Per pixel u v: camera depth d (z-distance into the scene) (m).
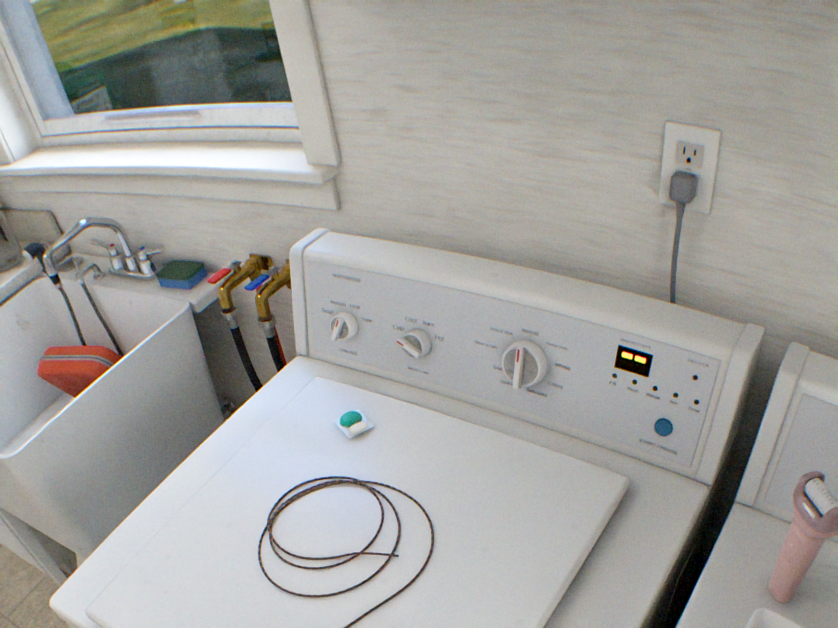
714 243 0.799
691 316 0.774
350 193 1.055
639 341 0.787
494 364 0.923
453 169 0.922
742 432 1.008
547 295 0.828
